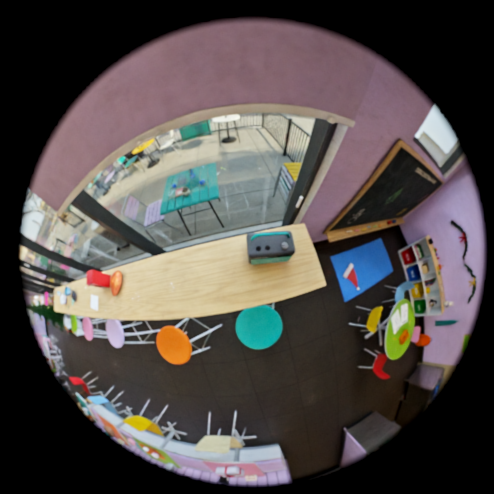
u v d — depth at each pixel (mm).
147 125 176
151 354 1293
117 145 172
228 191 2218
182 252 732
